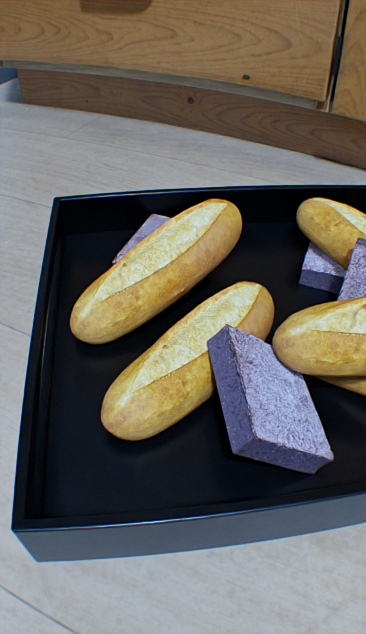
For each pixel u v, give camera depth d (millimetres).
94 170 656
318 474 320
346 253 425
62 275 471
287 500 260
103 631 254
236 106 705
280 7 517
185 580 278
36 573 278
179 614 262
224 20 558
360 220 427
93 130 763
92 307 384
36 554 271
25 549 289
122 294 384
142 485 314
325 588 272
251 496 309
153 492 311
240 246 508
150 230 493
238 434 284
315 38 525
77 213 504
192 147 712
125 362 392
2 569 278
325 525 292
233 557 289
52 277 418
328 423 350
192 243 404
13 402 374
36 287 474
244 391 293
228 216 428
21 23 681
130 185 623
